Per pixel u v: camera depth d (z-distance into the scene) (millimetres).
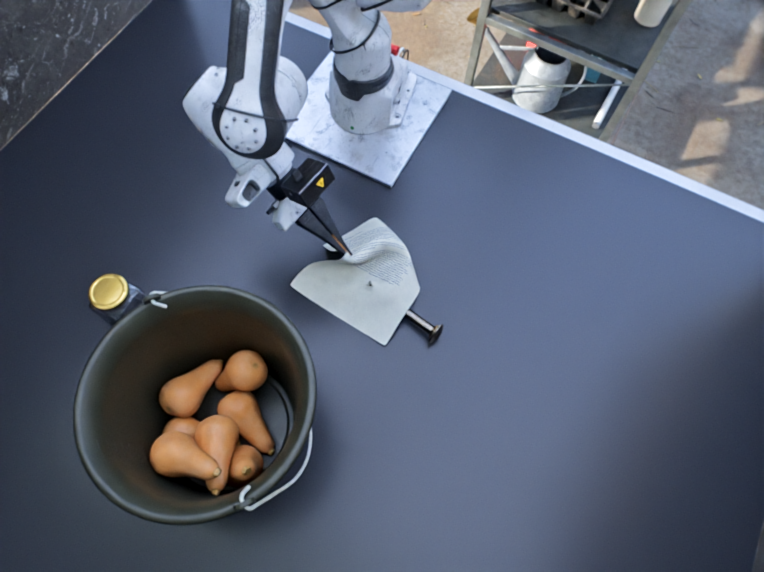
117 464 741
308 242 1114
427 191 1170
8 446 940
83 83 1268
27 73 1164
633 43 1834
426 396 994
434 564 884
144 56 1305
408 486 932
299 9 2669
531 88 2142
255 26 660
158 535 891
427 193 1168
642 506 927
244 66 685
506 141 1229
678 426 983
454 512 917
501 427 975
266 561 880
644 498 932
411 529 905
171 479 855
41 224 1116
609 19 1877
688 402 1001
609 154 1226
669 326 1060
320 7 955
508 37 2408
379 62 1062
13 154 1183
